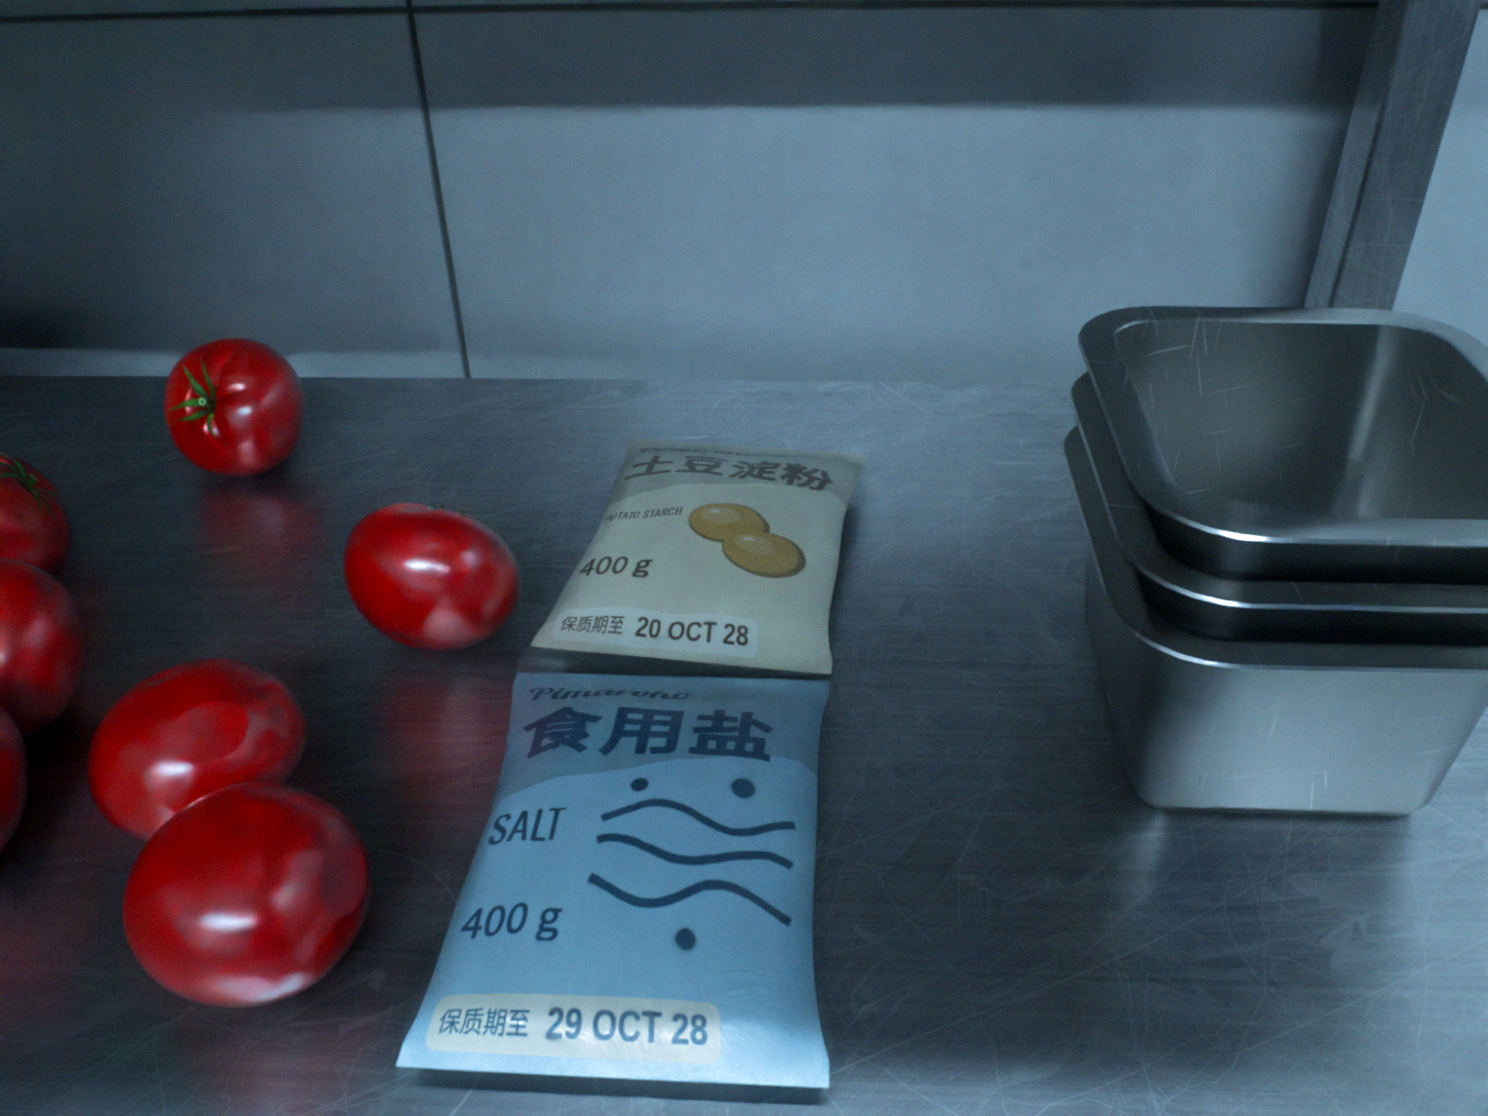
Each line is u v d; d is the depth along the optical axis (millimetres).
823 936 439
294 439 698
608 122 748
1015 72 716
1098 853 467
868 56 717
